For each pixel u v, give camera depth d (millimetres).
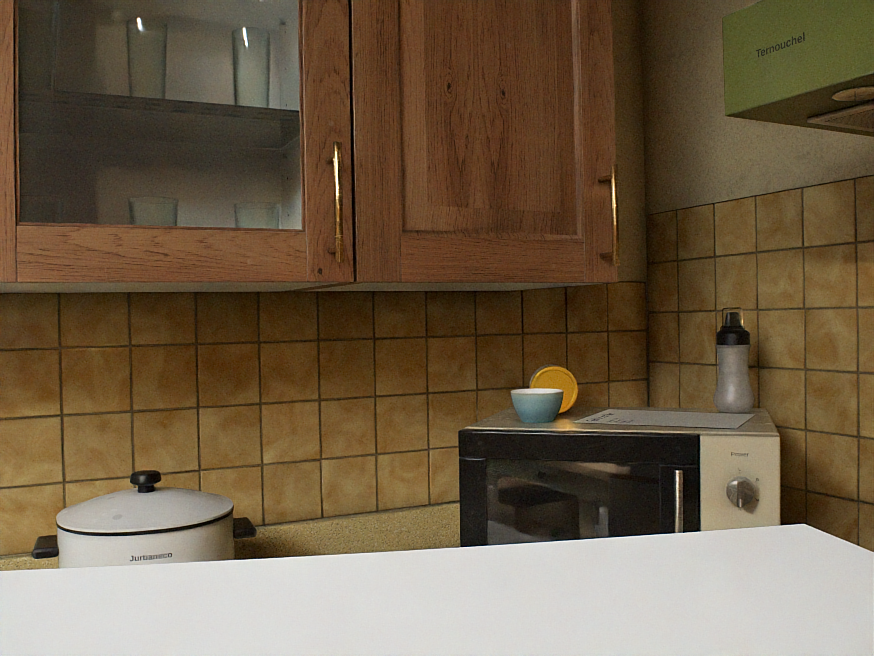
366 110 1227
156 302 1416
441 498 1656
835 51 873
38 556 1095
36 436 1332
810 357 1489
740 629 193
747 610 205
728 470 1198
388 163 1243
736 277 1642
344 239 1213
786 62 932
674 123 1786
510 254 1337
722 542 268
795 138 1503
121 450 1391
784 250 1537
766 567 240
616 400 1847
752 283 1605
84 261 1058
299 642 191
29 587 233
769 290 1569
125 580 240
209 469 1458
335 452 1559
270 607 216
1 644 190
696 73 1722
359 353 1579
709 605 210
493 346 1708
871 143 1364
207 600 222
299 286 1316
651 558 252
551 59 1372
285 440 1517
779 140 1536
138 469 1403
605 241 1420
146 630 200
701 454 1210
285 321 1515
